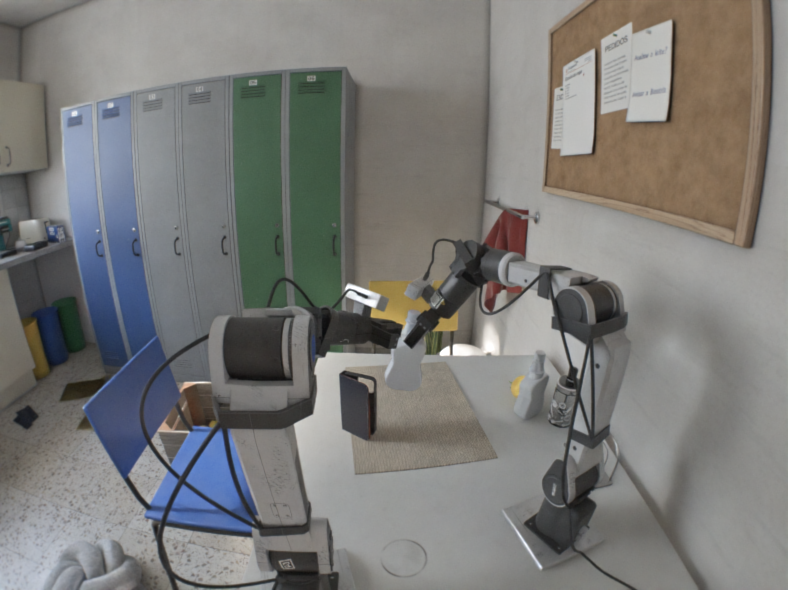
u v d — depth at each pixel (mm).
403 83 2024
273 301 2003
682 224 564
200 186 1790
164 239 1883
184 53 1920
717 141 460
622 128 745
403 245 2357
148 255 1913
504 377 1076
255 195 1811
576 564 490
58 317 2210
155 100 1623
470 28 1899
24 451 1370
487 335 2129
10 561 822
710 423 490
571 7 919
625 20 651
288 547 376
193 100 1635
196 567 1056
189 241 1889
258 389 312
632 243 765
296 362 315
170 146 1712
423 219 2302
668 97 557
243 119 1680
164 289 1982
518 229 1510
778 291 372
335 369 1106
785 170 345
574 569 482
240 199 1817
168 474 953
